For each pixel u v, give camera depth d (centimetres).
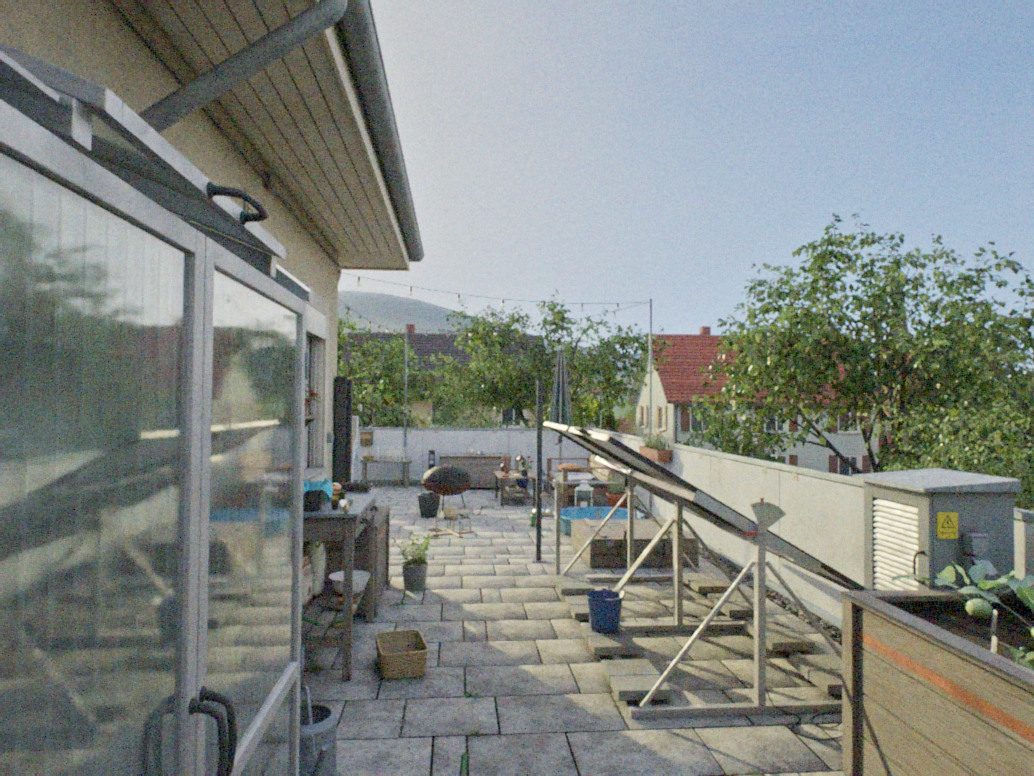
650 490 572.3
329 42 258.8
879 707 257.1
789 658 381.7
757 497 568.7
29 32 178.0
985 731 205.9
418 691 350.0
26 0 176.6
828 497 460.7
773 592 543.7
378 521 489.2
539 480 642.0
